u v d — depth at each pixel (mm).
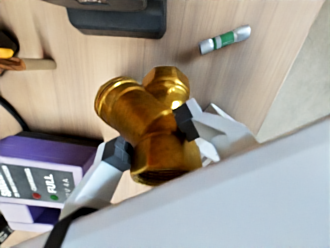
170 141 78
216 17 145
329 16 844
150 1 121
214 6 141
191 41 155
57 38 155
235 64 164
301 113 1113
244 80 172
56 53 161
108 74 171
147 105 96
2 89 180
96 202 65
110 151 78
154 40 155
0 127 204
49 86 178
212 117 61
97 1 95
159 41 155
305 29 149
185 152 76
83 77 172
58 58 163
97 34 148
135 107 95
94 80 174
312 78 998
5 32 153
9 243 345
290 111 1107
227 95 180
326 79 1000
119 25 134
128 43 156
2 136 211
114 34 146
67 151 174
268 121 1147
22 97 184
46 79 174
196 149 86
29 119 198
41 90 180
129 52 160
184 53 160
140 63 165
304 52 928
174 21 147
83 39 155
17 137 181
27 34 153
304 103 1078
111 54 161
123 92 103
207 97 181
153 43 156
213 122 59
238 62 163
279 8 141
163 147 75
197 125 67
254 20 146
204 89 177
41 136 191
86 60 164
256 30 149
